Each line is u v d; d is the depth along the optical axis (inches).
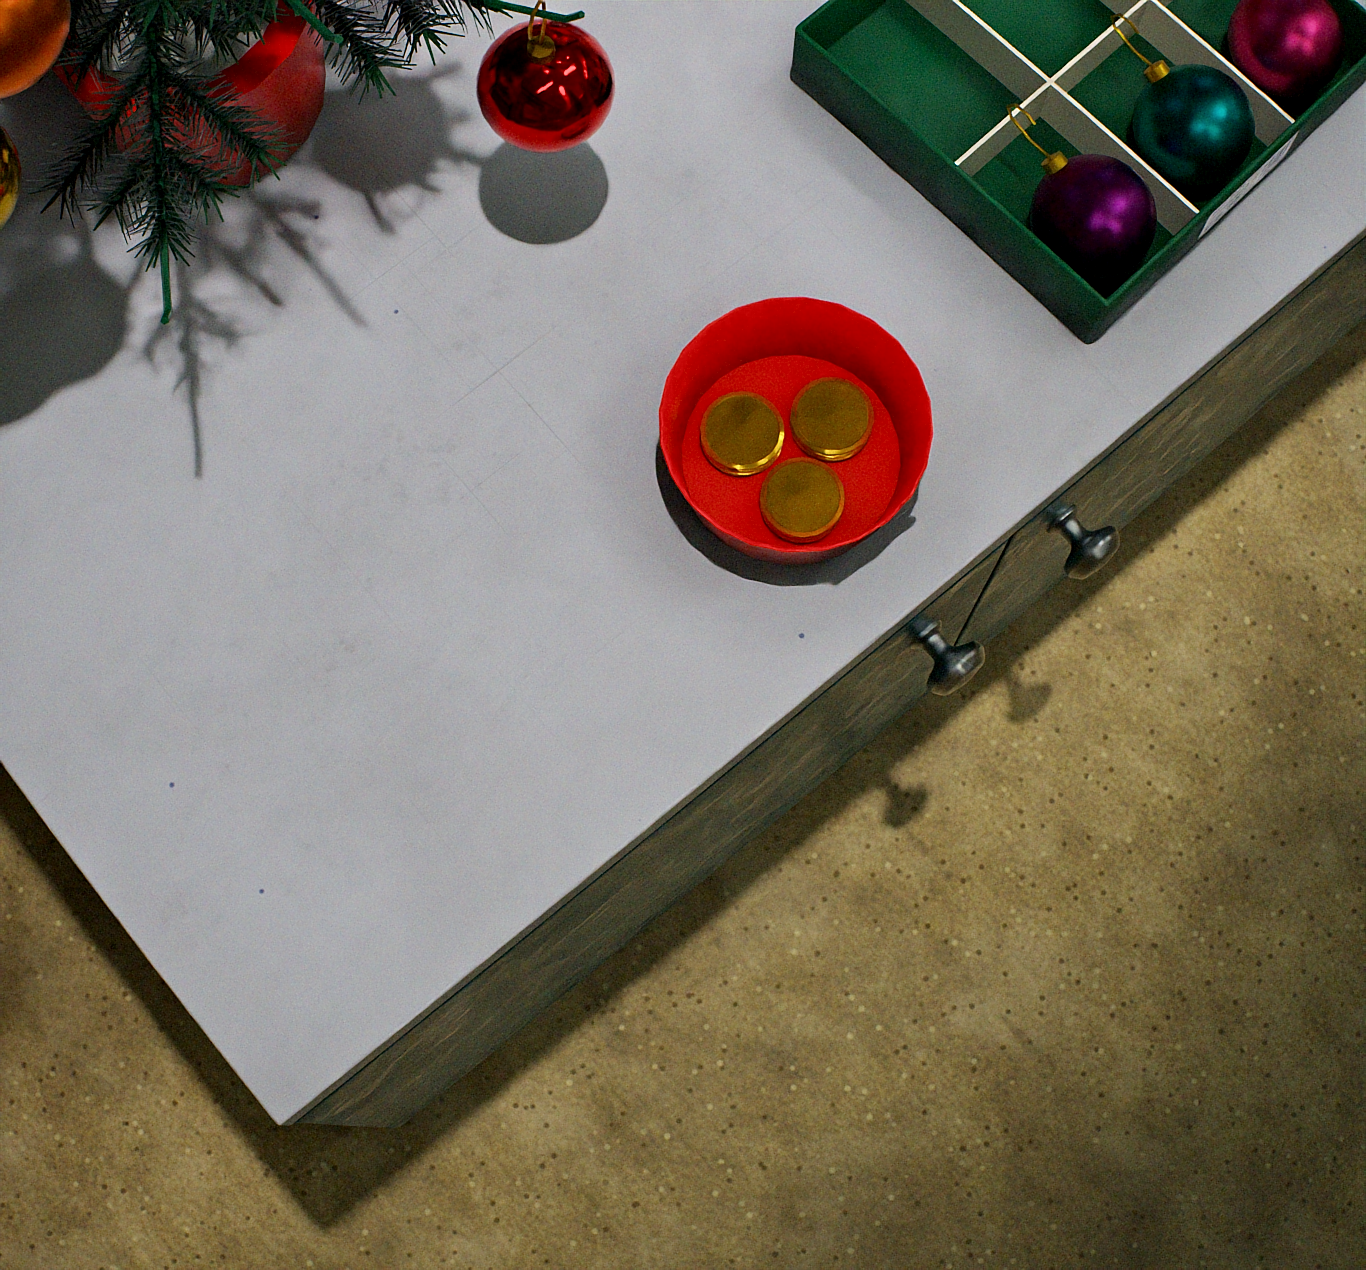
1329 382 57.16
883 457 37.89
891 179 39.37
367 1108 41.80
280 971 35.82
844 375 38.28
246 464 38.05
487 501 37.85
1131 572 55.84
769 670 37.08
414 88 39.91
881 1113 52.44
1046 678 55.15
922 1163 52.12
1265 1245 51.47
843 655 37.13
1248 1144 52.12
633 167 39.45
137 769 36.69
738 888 53.86
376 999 35.71
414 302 38.80
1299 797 54.33
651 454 38.05
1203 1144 52.14
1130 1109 52.39
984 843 54.10
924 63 39.82
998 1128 52.32
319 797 36.56
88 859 36.30
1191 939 53.45
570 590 37.44
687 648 37.18
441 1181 52.07
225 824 36.45
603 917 42.75
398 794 36.57
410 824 36.44
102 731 36.86
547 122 34.00
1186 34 38.66
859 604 37.36
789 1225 51.77
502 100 33.96
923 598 37.40
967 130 39.46
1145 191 37.00
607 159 39.49
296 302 38.82
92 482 37.99
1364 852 53.95
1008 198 39.10
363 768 36.68
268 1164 52.16
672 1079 52.69
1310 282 39.80
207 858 36.30
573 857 36.29
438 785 36.61
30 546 37.70
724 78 39.91
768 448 37.43
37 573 37.58
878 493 37.73
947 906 53.71
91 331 38.73
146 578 37.54
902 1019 53.02
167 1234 51.70
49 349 38.65
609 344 38.57
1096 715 54.90
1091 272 37.41
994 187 39.16
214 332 38.69
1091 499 43.00
